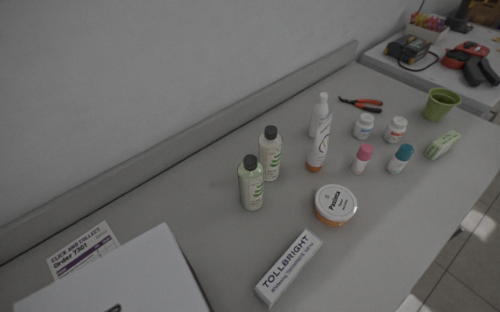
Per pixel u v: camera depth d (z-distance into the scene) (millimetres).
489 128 847
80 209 669
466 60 1011
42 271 603
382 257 592
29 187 575
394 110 924
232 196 715
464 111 905
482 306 1268
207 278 578
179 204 705
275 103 955
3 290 579
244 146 837
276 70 886
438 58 1088
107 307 333
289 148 824
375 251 602
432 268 1392
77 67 499
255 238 634
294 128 883
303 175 752
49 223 634
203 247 624
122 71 557
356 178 738
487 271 1371
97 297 341
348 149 811
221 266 594
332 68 1074
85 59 499
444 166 753
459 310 1261
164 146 728
